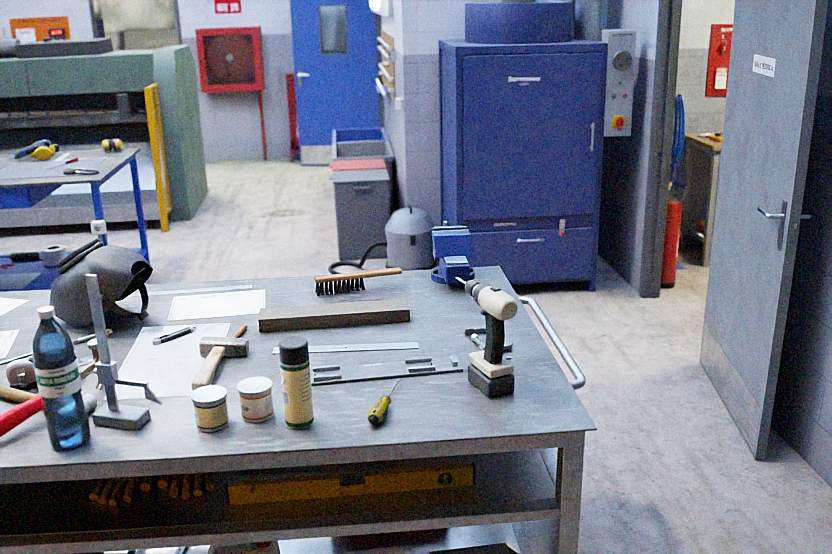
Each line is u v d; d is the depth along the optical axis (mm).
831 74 2908
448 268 2564
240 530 1791
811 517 2871
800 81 2777
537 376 2002
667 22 4434
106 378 1784
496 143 4718
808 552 2690
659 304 4889
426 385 1970
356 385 1979
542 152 4762
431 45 5304
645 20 4684
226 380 2018
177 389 1974
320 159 9035
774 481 3095
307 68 8705
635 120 4950
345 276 2579
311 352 2164
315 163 9056
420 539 2450
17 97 7027
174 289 2662
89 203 6851
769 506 2945
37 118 7163
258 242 6319
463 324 2327
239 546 2102
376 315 2334
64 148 7082
